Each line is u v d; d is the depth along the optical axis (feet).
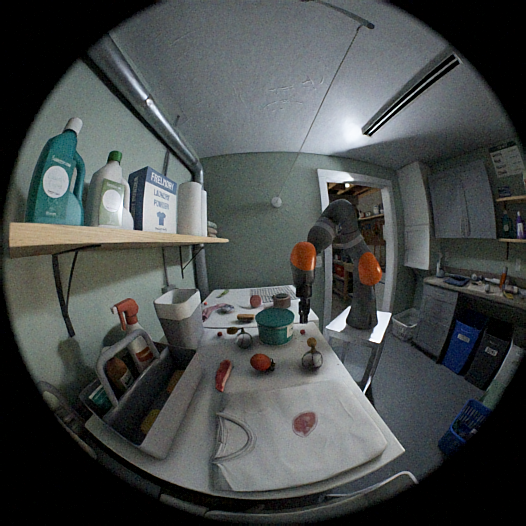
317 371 1.237
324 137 3.849
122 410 0.315
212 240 2.674
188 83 1.513
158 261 2.530
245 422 0.676
